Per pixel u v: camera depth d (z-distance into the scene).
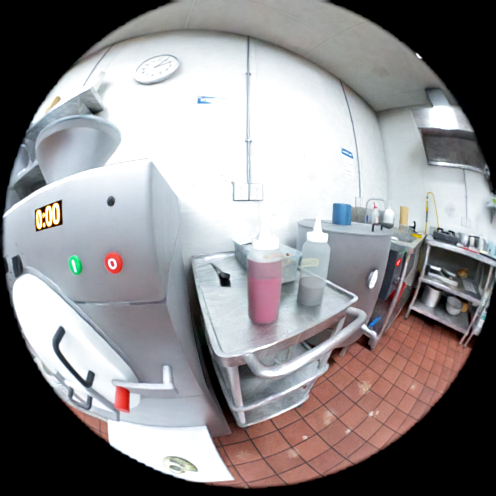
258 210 0.933
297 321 0.332
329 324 0.316
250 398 0.347
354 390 0.530
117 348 0.126
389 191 1.646
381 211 1.555
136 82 0.442
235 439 0.322
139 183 0.120
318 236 0.361
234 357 0.223
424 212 1.145
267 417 0.407
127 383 0.099
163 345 0.155
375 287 0.560
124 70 0.343
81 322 0.094
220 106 0.711
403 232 1.127
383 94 0.901
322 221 0.876
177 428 0.192
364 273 0.539
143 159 0.117
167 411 0.174
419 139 0.903
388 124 1.288
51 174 0.095
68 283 0.092
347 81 0.992
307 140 0.978
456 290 0.419
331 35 0.343
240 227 0.910
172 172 0.709
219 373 0.441
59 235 0.082
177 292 0.288
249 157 0.833
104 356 0.096
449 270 0.752
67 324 0.070
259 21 0.340
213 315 0.359
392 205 1.638
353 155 1.215
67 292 0.091
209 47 0.519
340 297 0.409
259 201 0.922
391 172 1.539
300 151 0.971
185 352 0.185
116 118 0.481
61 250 0.085
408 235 0.965
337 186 1.169
